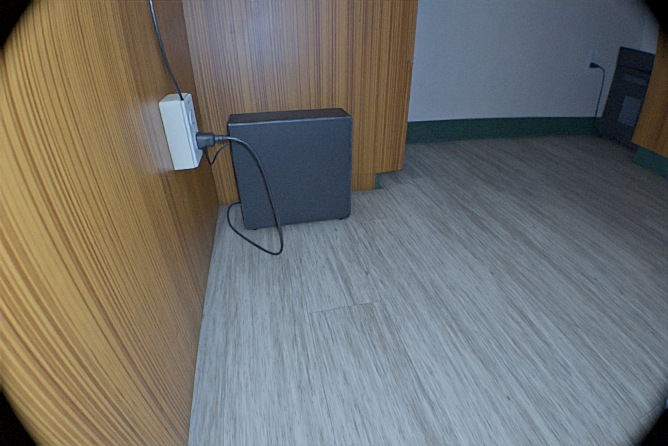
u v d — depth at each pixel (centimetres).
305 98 89.2
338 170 84.1
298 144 78.1
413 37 87.0
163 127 51.2
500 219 92.8
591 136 169.0
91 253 26.3
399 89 93.7
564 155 140.5
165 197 48.9
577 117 165.5
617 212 96.4
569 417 43.7
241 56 80.1
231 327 59.8
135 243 35.9
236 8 74.2
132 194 36.6
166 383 38.4
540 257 77.4
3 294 15.5
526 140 157.8
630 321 58.7
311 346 56.4
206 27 74.8
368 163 103.9
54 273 20.9
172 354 42.5
